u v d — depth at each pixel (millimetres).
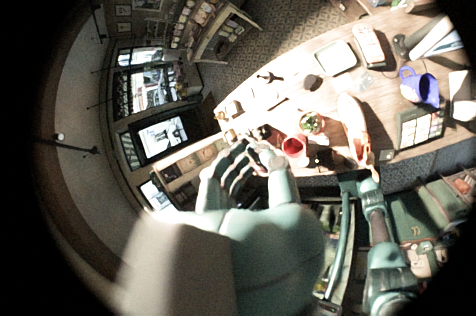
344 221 295
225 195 92
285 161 92
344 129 310
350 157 330
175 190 1656
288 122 475
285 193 63
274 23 796
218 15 477
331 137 369
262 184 2387
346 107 248
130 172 1024
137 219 673
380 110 183
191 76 1992
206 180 80
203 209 55
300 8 487
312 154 456
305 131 368
